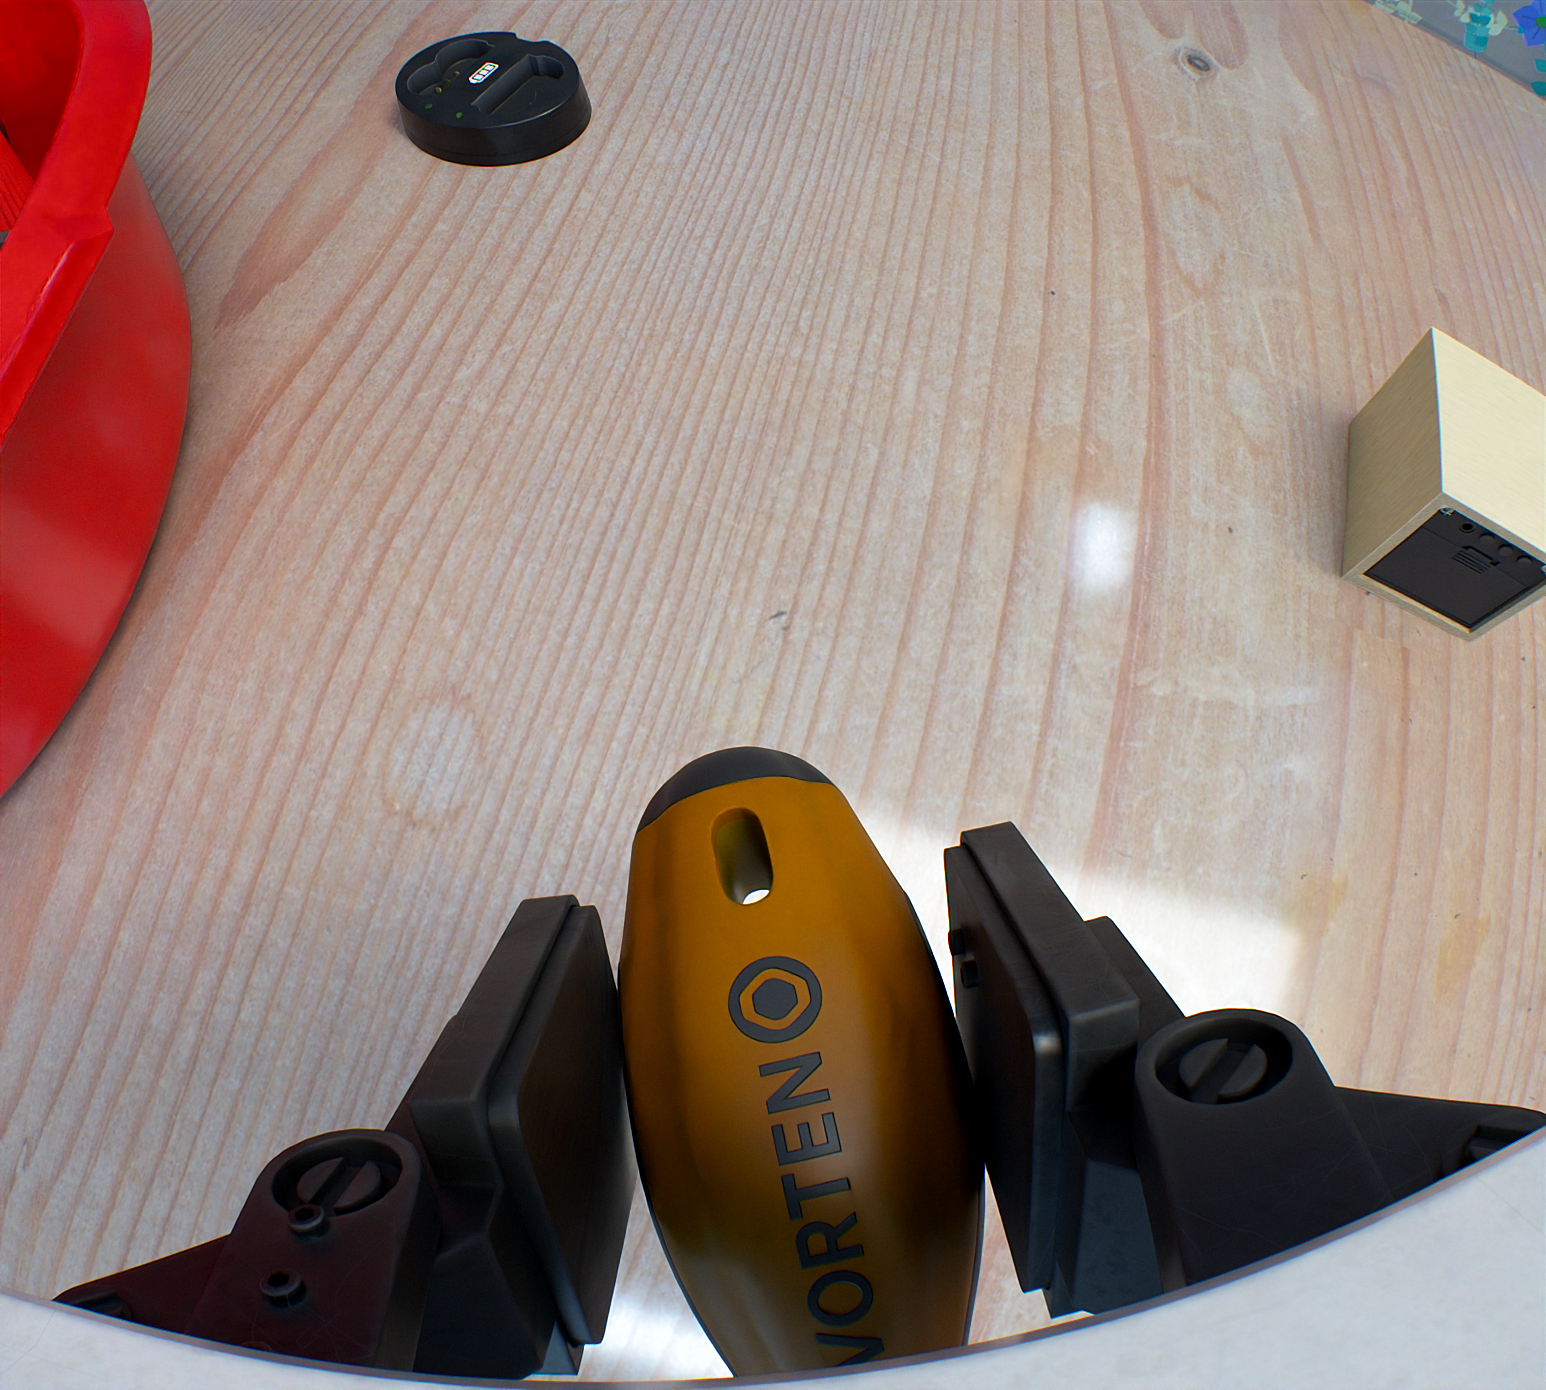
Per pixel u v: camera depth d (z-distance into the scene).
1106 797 0.239
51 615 0.238
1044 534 0.268
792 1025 0.077
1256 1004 0.210
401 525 0.293
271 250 0.346
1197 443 0.272
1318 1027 0.203
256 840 0.262
